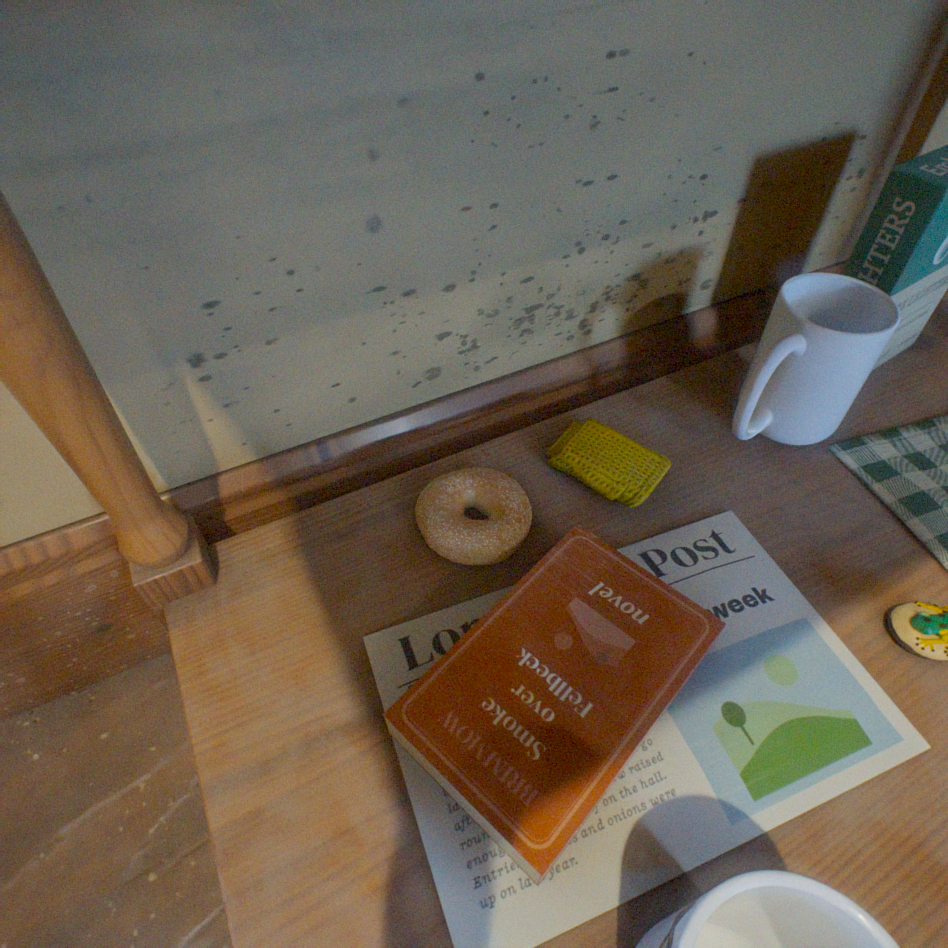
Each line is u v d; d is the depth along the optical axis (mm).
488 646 368
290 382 474
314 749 365
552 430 542
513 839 301
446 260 465
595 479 478
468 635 373
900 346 597
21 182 315
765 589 428
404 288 465
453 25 360
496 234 470
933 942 300
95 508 468
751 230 602
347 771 357
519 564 450
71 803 502
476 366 552
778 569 442
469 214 448
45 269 347
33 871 469
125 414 428
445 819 336
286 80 340
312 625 419
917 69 559
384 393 525
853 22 490
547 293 534
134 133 324
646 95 449
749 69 475
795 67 494
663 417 552
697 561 441
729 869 322
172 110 325
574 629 375
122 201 342
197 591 437
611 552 412
